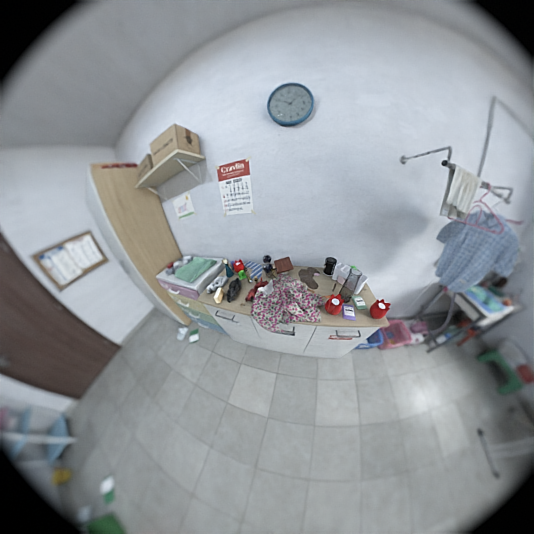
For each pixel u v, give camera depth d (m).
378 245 0.669
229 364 0.907
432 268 0.592
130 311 0.993
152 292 0.839
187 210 0.838
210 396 0.621
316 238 0.768
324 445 0.297
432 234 0.469
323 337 0.591
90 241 0.492
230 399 0.625
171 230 1.022
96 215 0.409
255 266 0.942
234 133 0.456
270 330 0.549
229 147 0.514
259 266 0.938
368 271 0.806
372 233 0.638
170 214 0.899
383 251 0.680
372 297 0.557
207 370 0.826
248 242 0.909
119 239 0.506
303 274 0.802
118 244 0.519
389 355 0.754
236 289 0.654
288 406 0.587
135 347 0.825
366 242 0.685
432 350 0.539
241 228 0.848
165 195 0.775
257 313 0.546
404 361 0.640
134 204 0.571
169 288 0.843
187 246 1.104
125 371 0.536
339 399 0.571
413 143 0.248
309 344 0.695
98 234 0.576
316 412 0.520
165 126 0.394
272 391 0.702
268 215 0.748
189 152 0.434
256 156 0.535
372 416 0.377
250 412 0.547
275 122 0.397
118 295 0.849
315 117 0.345
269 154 0.518
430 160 0.250
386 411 0.365
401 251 0.631
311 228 0.736
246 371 0.857
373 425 0.318
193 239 1.023
